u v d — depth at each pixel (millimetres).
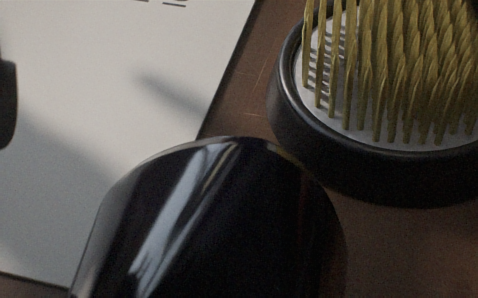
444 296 127
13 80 83
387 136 140
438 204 141
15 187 149
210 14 185
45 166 153
